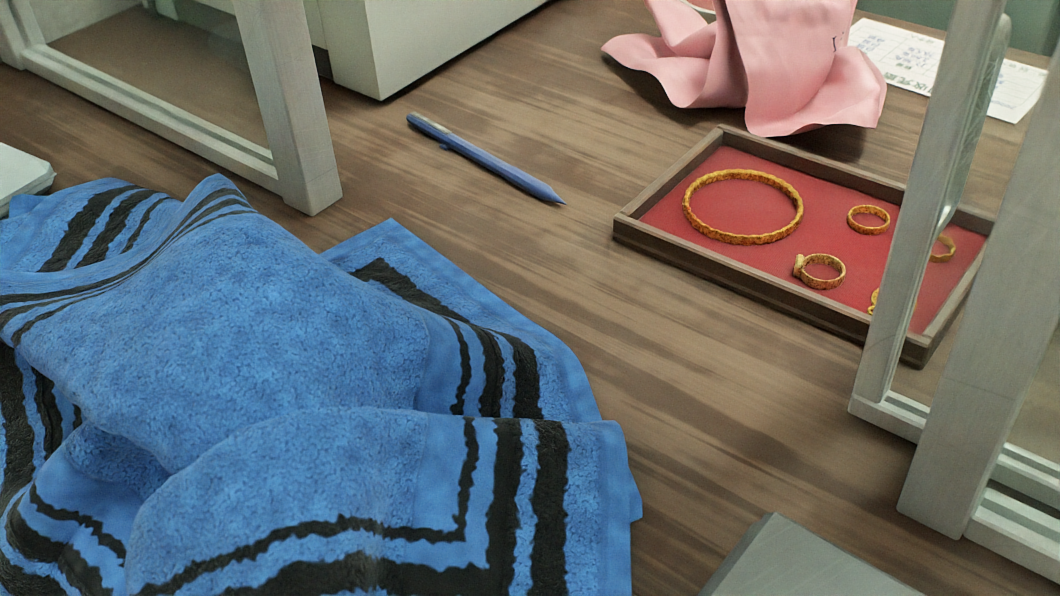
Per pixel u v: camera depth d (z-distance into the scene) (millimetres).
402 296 481
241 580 316
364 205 553
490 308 475
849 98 580
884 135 585
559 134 601
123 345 358
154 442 345
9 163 562
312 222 543
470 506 367
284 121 507
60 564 382
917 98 616
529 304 483
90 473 373
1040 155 267
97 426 351
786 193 534
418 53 637
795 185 540
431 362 393
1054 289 286
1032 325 298
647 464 404
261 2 462
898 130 588
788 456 404
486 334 422
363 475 343
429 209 547
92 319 376
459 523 362
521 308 481
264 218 404
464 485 369
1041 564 353
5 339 402
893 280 362
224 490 324
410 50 630
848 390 430
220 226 392
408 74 637
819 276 481
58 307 397
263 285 364
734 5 564
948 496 359
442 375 397
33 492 372
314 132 521
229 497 324
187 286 364
